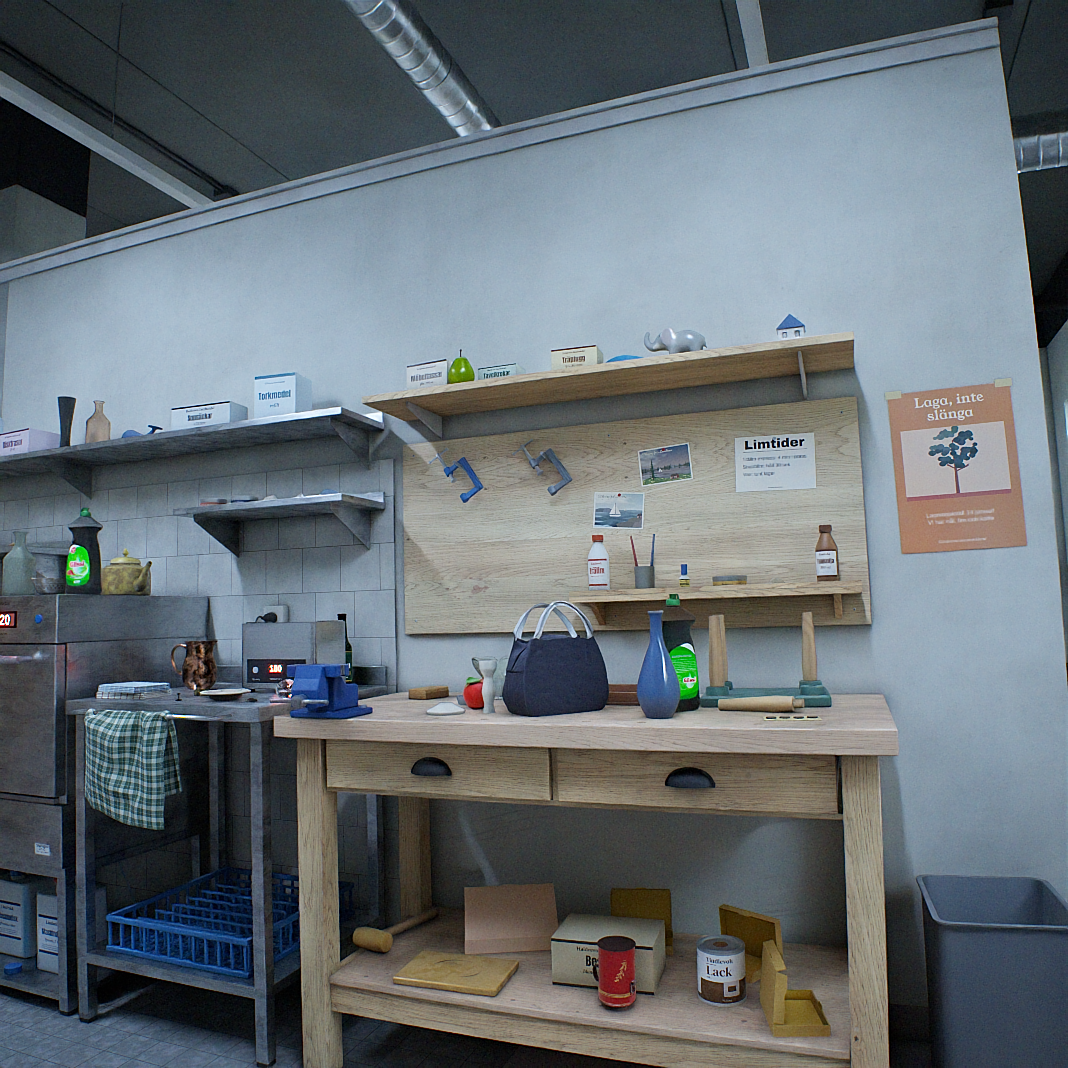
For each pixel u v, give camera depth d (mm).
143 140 3991
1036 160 3321
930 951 1845
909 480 2124
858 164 2232
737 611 2239
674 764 1709
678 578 2304
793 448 2219
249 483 2875
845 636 2153
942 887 1967
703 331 2353
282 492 2821
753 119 2348
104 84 3556
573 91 3767
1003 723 2001
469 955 2038
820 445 2196
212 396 2981
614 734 1702
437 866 2516
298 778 2020
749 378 2277
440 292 2673
